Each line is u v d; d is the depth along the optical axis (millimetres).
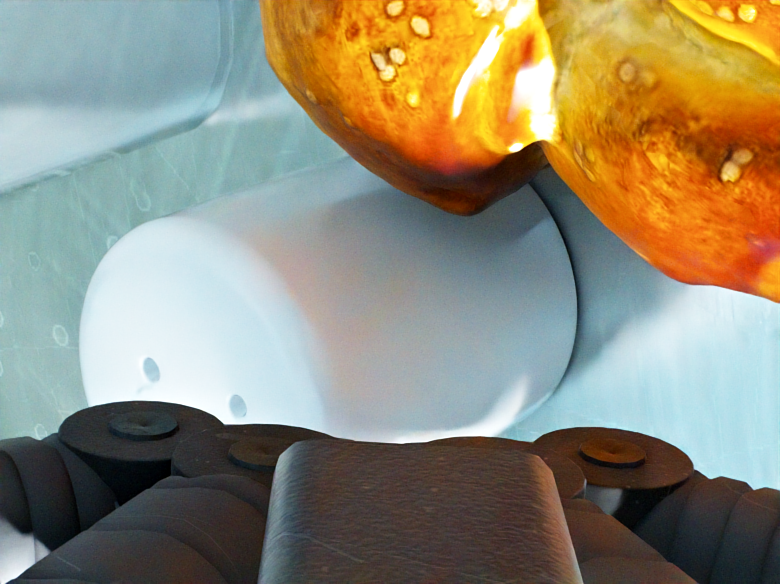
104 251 354
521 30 203
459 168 223
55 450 145
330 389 228
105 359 253
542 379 276
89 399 260
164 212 337
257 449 145
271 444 146
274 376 230
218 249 230
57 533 141
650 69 196
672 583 125
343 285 234
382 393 236
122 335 248
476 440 152
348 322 232
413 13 203
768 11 178
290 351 227
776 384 260
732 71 193
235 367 234
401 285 242
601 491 146
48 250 367
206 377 239
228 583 126
